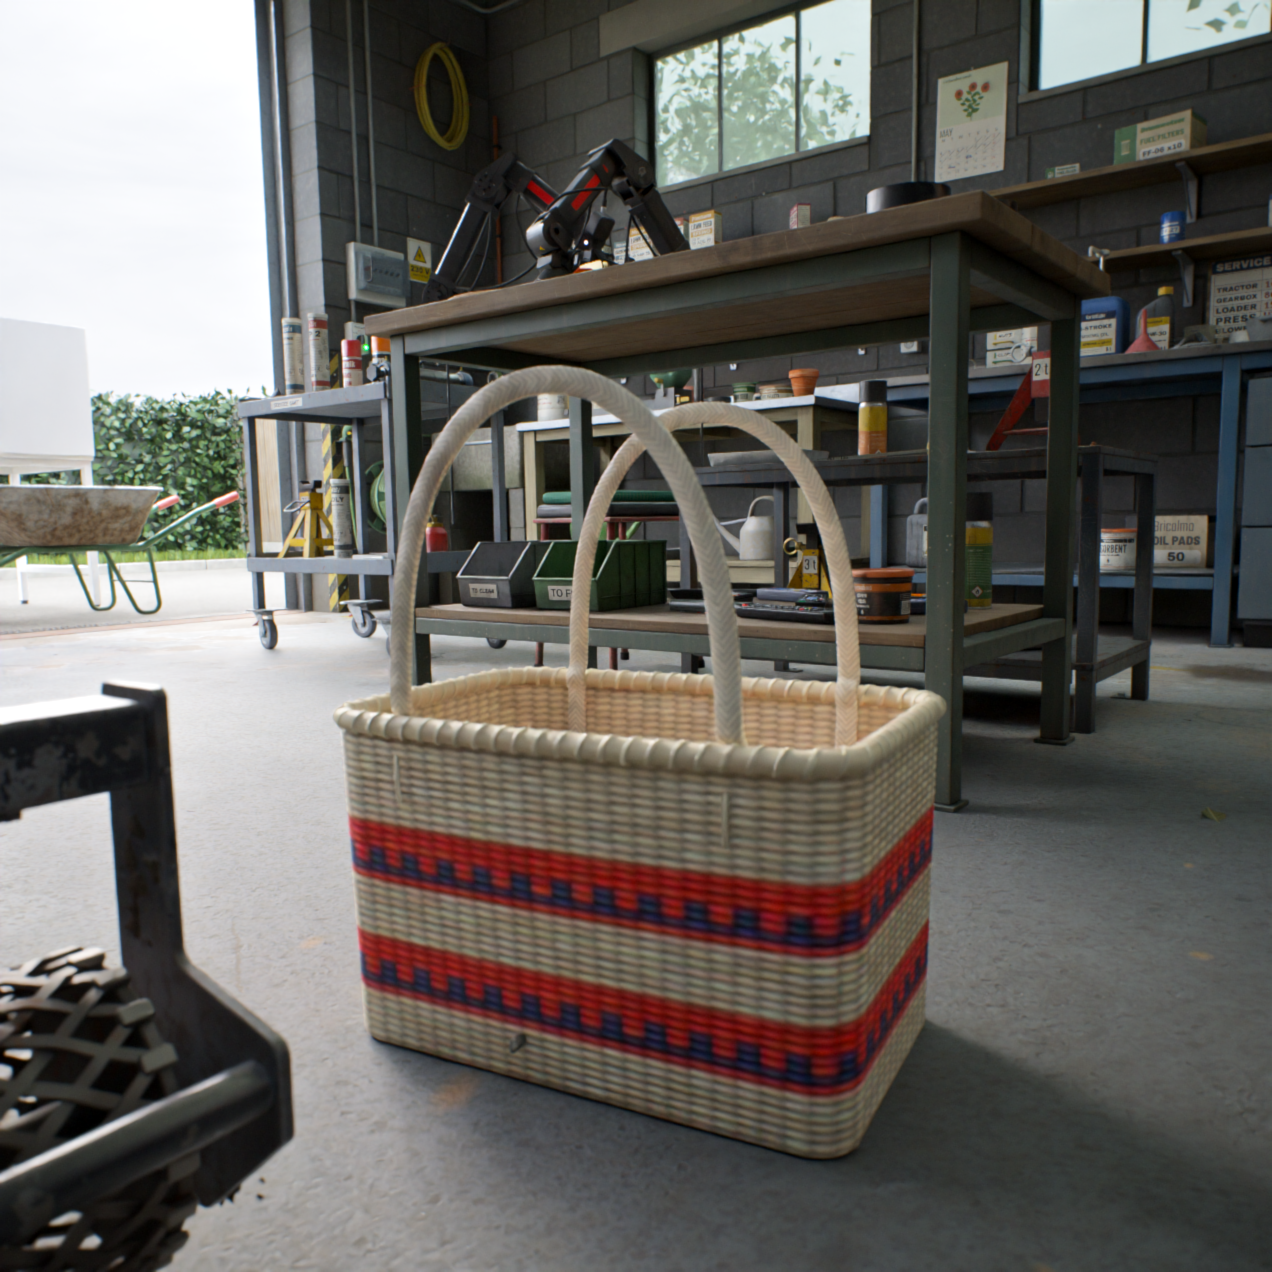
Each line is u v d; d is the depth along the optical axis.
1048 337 2.092
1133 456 2.072
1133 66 3.710
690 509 0.642
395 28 5.073
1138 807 1.453
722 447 4.907
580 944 0.714
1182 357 3.119
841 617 0.862
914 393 3.650
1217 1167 0.651
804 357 4.608
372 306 5.056
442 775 0.745
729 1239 0.594
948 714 1.437
